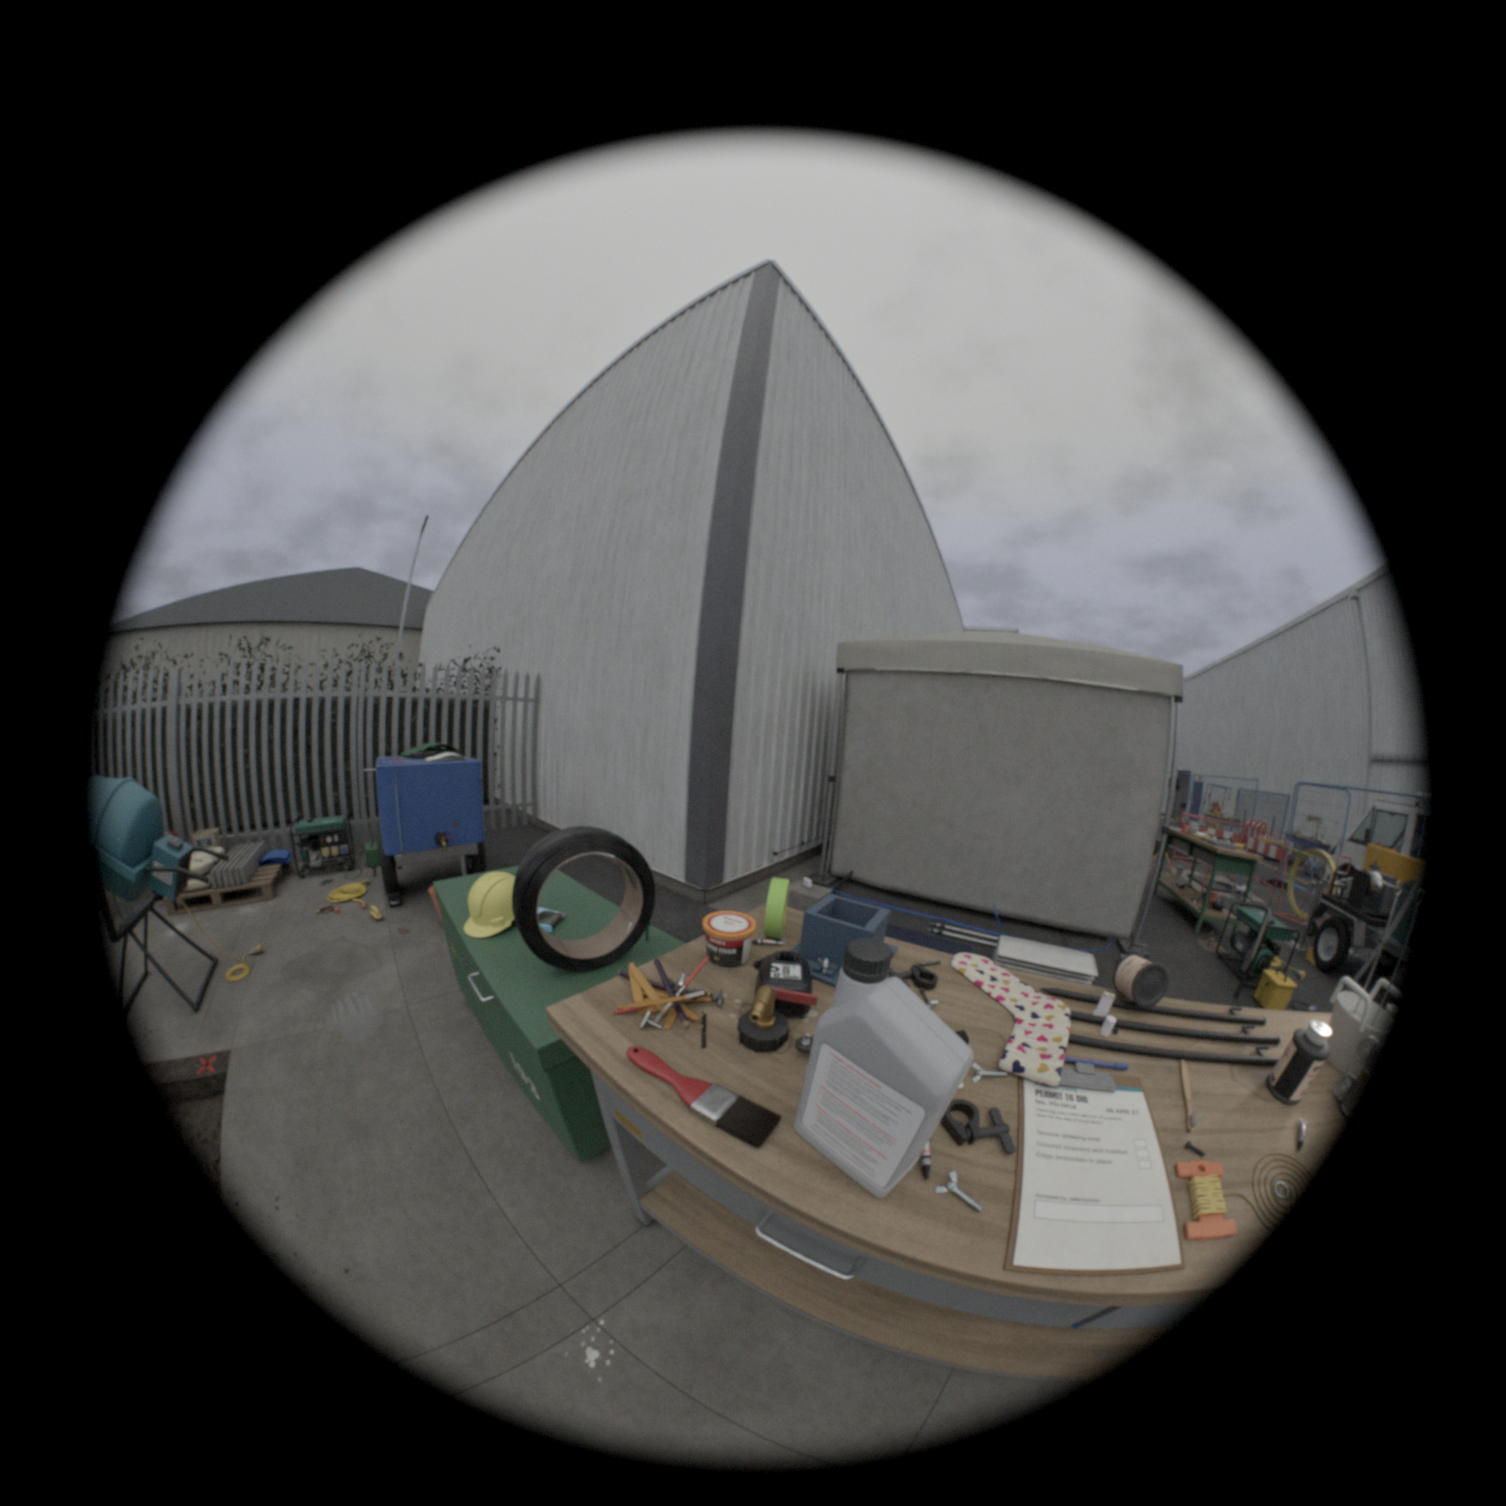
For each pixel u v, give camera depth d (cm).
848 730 344.5
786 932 84.4
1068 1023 44.2
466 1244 36.3
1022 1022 48.3
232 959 70.1
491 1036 105.4
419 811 201.1
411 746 454.0
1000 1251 14.4
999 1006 54.7
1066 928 240.3
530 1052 68.1
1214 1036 28.1
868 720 331.3
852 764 345.4
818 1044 30.4
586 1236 53.4
